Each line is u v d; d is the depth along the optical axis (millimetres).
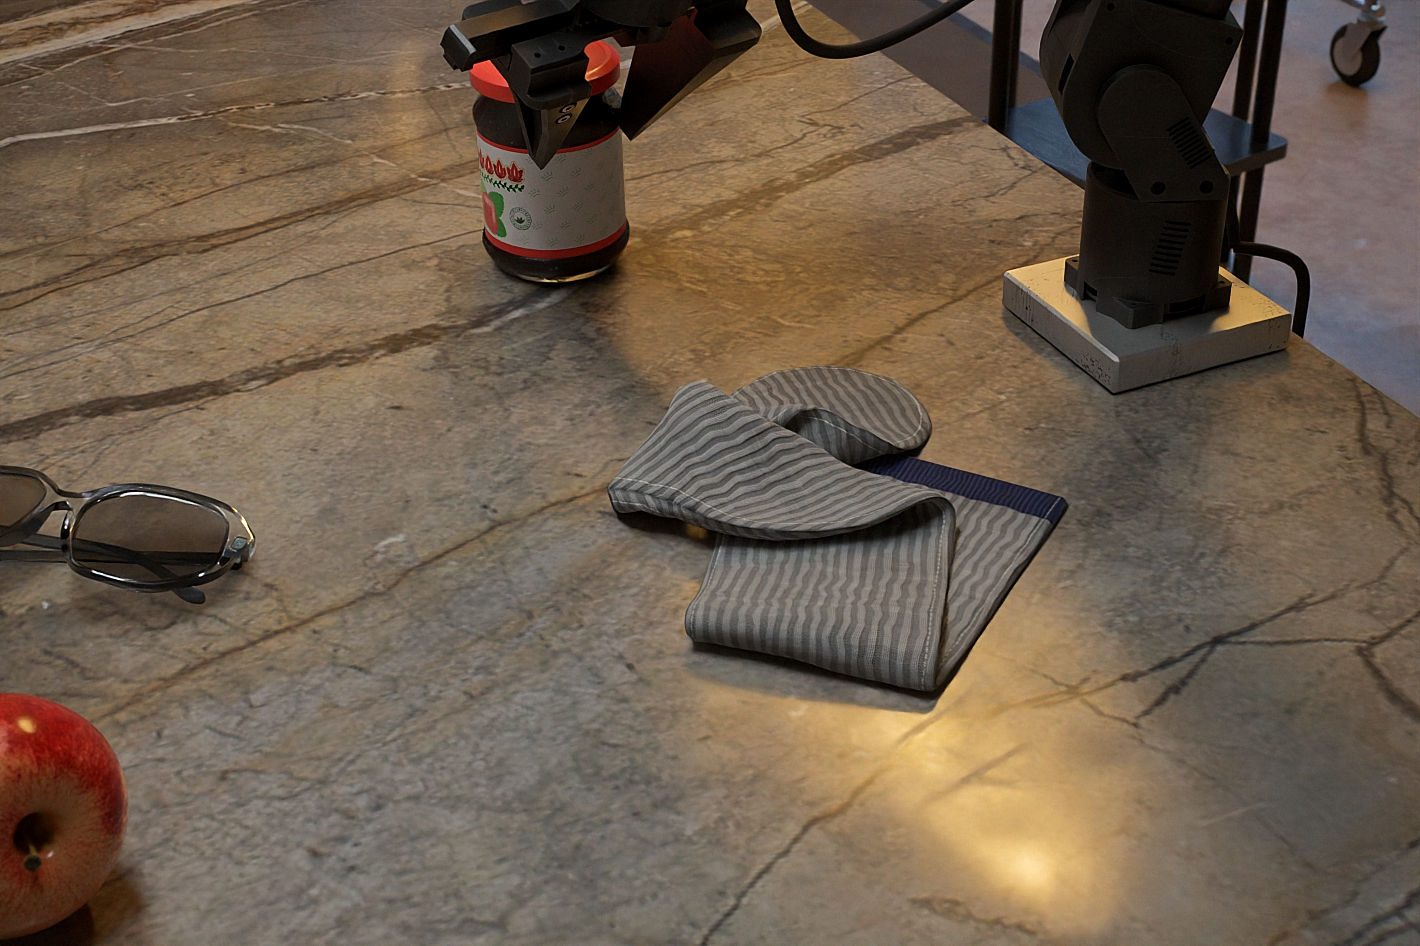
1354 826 619
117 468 813
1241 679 681
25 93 1165
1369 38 3178
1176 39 787
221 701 684
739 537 753
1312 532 755
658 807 634
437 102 1138
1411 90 3220
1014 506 767
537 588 736
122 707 682
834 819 627
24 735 561
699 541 759
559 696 682
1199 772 642
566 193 912
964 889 600
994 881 603
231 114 1130
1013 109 2368
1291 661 689
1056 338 875
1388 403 833
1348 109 3158
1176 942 580
